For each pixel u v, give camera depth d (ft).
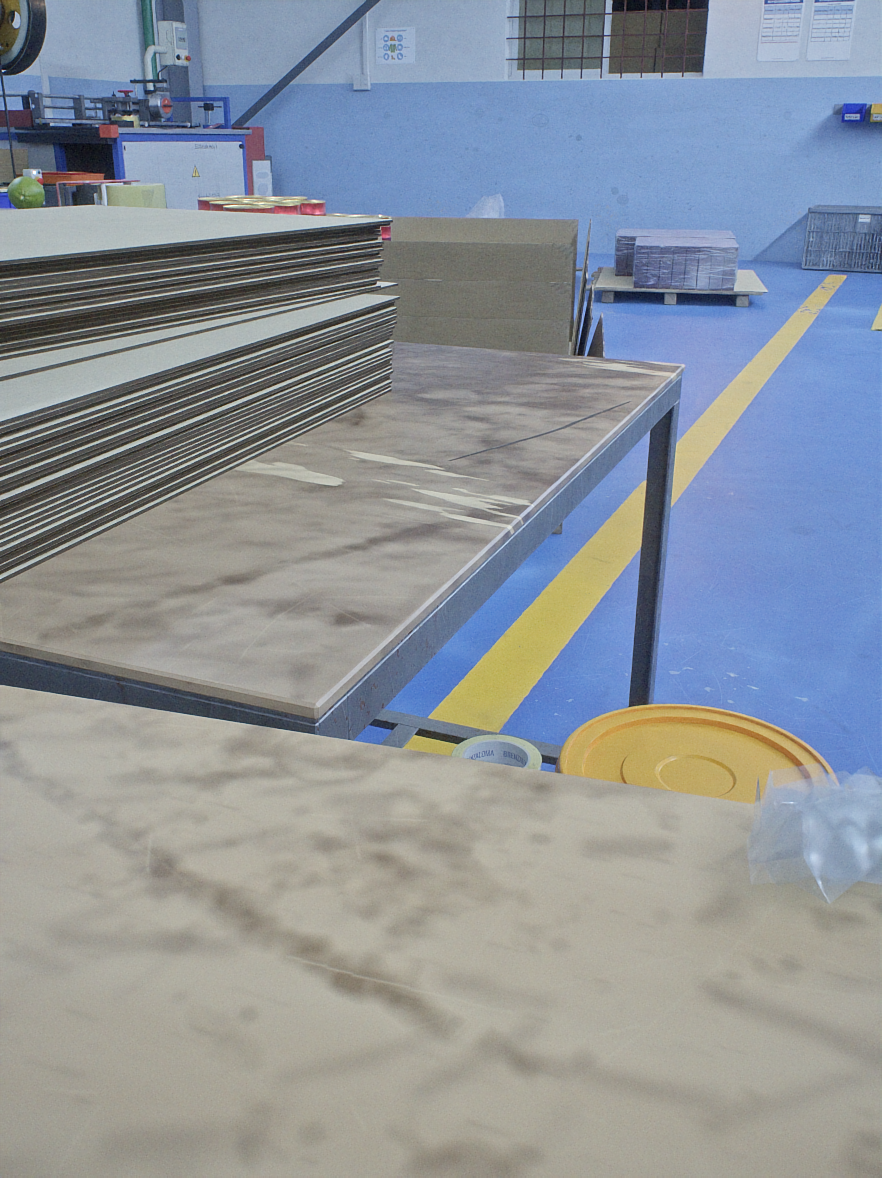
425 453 2.763
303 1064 0.941
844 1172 0.846
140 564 2.035
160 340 2.565
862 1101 0.908
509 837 1.248
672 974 1.045
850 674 6.332
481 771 1.378
